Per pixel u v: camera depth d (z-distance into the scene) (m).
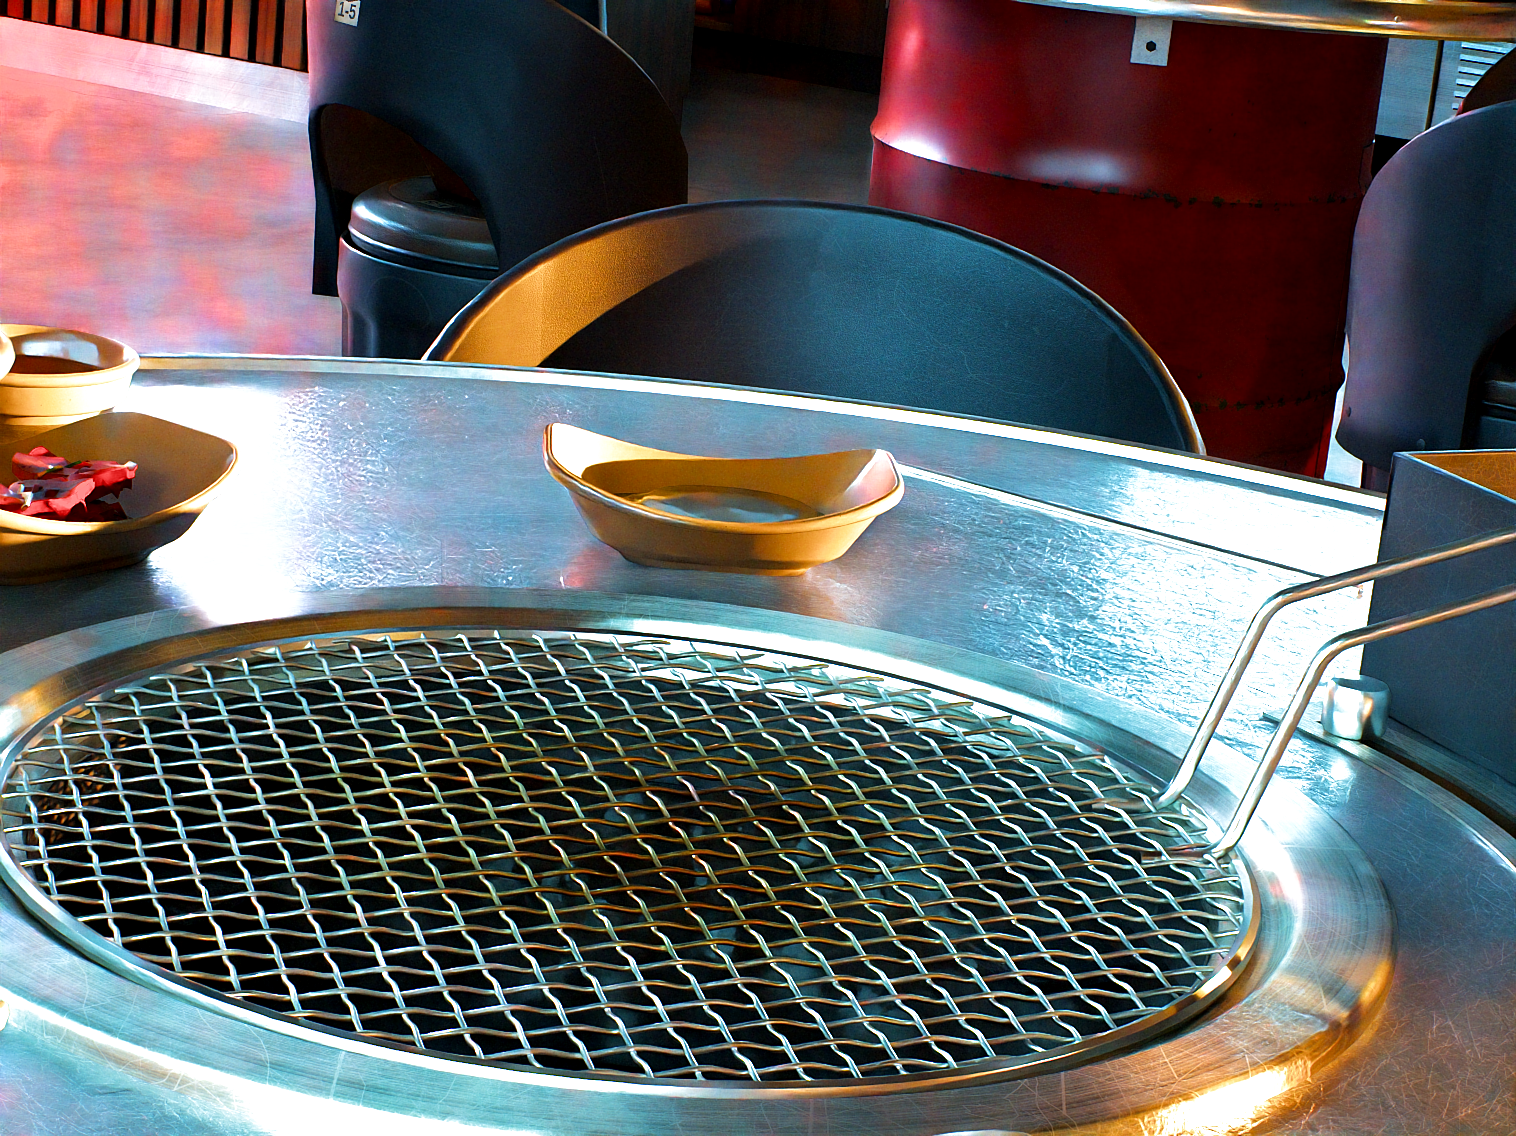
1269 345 3.839
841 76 7.612
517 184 3.203
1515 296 3.044
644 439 1.378
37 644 1.025
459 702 1.089
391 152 3.534
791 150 6.689
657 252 1.923
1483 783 1.054
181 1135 0.736
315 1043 0.783
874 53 7.485
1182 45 3.695
